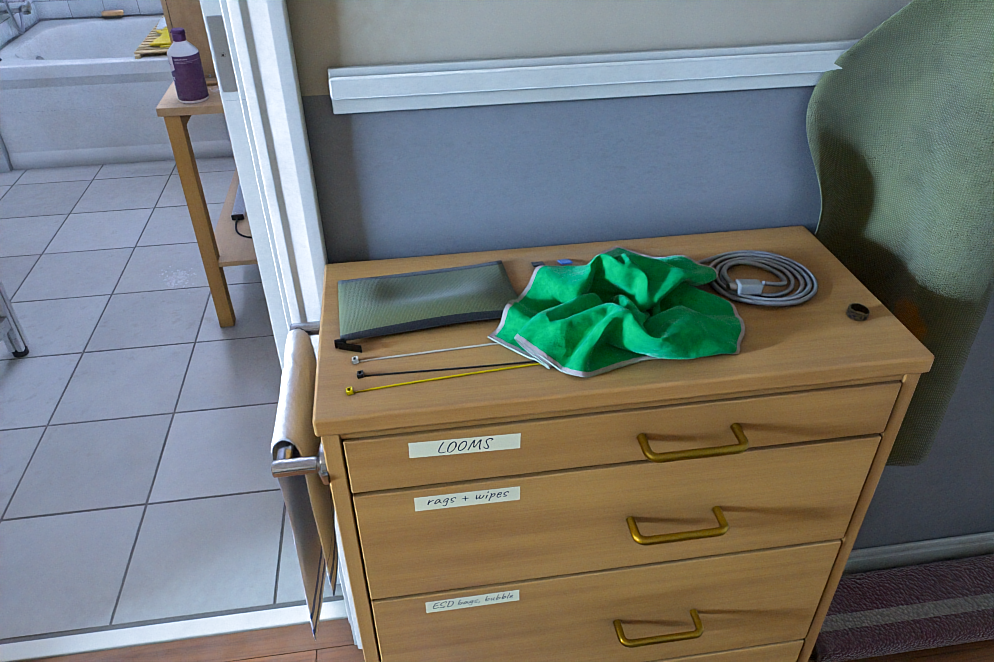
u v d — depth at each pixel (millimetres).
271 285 1107
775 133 941
